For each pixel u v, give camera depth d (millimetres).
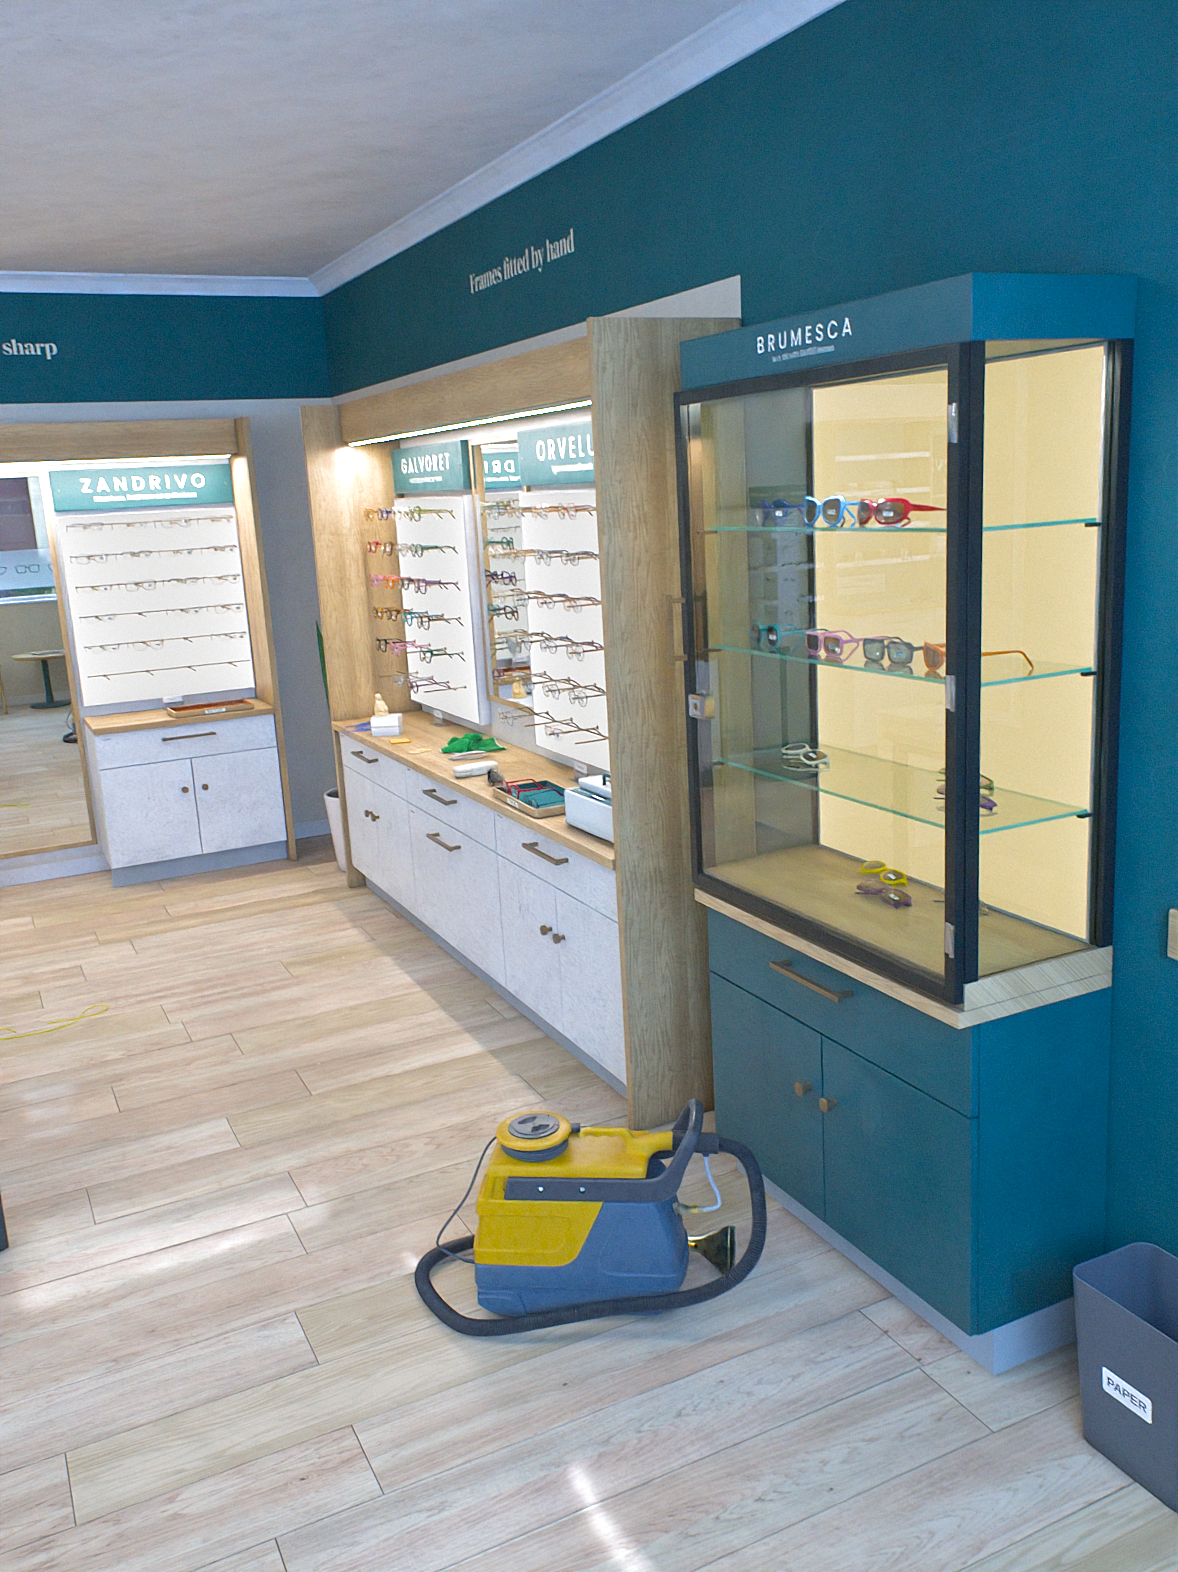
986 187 2487
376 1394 2560
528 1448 2394
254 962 4989
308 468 5470
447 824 4614
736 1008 3072
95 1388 2628
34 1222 3253
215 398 6239
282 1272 2979
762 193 3109
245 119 3639
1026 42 2357
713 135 3254
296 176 4303
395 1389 2571
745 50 3067
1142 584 2296
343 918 5448
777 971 2887
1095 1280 2327
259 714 6157
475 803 4311
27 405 5896
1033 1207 2484
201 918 5556
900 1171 2589
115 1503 2324
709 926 3130
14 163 3978
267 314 6277
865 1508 2216
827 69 2842
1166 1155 2436
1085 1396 2312
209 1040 4289
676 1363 2599
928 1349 2601
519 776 4409
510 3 2880
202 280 6073
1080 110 2274
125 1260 3065
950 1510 2203
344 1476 2353
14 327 5823
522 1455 2378
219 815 6186
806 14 2856
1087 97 2258
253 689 6537
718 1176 3279
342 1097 3825
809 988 2783
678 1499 2257
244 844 6262
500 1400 2523
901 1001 2506
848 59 2779
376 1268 2973
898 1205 2612
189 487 6199
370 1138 3572
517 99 3586
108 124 3624
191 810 6125
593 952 3636
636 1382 2551
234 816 6218
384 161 4169
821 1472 2300
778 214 3066
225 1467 2393
